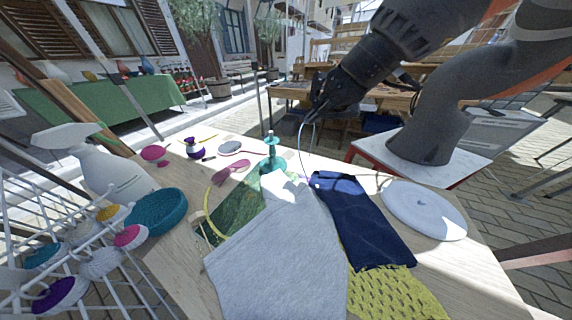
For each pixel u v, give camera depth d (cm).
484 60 38.6
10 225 69.9
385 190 36.4
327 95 25.2
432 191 35.5
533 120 87.9
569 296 65.1
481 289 21.7
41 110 141.0
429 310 20.0
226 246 26.7
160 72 336.2
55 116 149.1
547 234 86.3
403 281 22.7
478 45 121.6
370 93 119.5
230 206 35.3
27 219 110.0
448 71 44.0
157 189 39.0
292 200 33.9
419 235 28.3
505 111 99.9
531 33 30.4
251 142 61.1
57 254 17.5
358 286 22.3
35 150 177.6
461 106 97.2
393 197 34.5
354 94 22.6
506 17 108.4
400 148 62.0
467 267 23.9
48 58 210.1
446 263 24.5
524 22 30.4
